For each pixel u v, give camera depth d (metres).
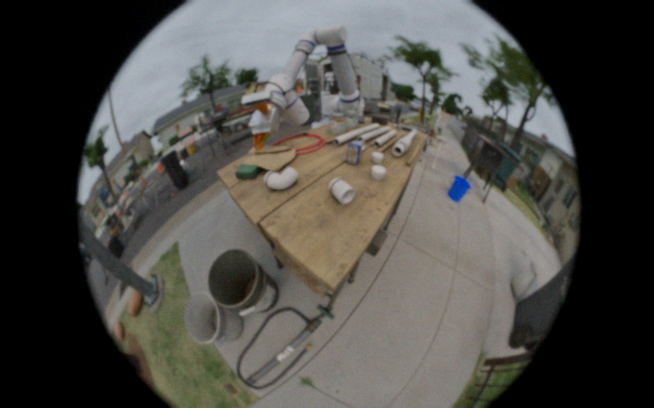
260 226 0.240
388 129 0.599
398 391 0.284
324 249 0.194
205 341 0.331
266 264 0.925
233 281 0.673
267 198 0.270
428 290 0.744
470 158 2.697
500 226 1.033
